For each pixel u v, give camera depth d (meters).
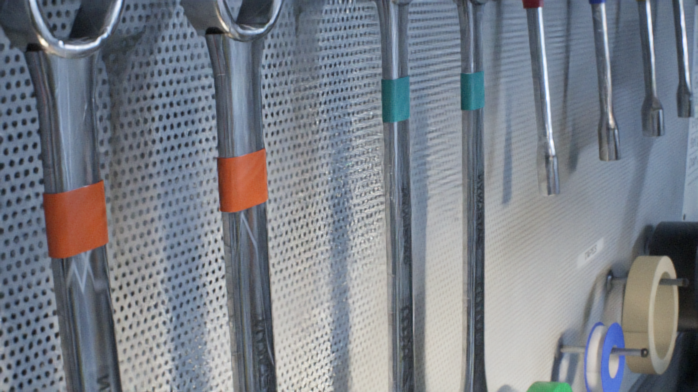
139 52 0.343
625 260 0.931
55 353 0.327
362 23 0.467
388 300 0.446
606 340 0.748
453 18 0.591
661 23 0.945
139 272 0.359
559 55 0.700
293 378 0.458
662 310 0.907
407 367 0.459
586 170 0.787
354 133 0.474
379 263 0.513
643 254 0.990
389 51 0.421
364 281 0.502
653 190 0.991
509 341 0.690
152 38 0.347
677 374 1.266
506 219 0.653
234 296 0.346
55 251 0.273
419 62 0.520
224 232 0.342
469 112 0.493
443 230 0.573
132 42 0.362
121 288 0.380
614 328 0.765
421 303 0.561
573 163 0.757
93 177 0.281
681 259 0.932
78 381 0.283
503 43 0.611
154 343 0.371
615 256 0.897
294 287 0.448
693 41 1.080
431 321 0.614
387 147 0.430
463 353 0.522
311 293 0.492
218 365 0.407
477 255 0.514
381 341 0.527
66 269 0.276
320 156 0.482
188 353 0.390
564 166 0.739
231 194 0.338
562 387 0.660
